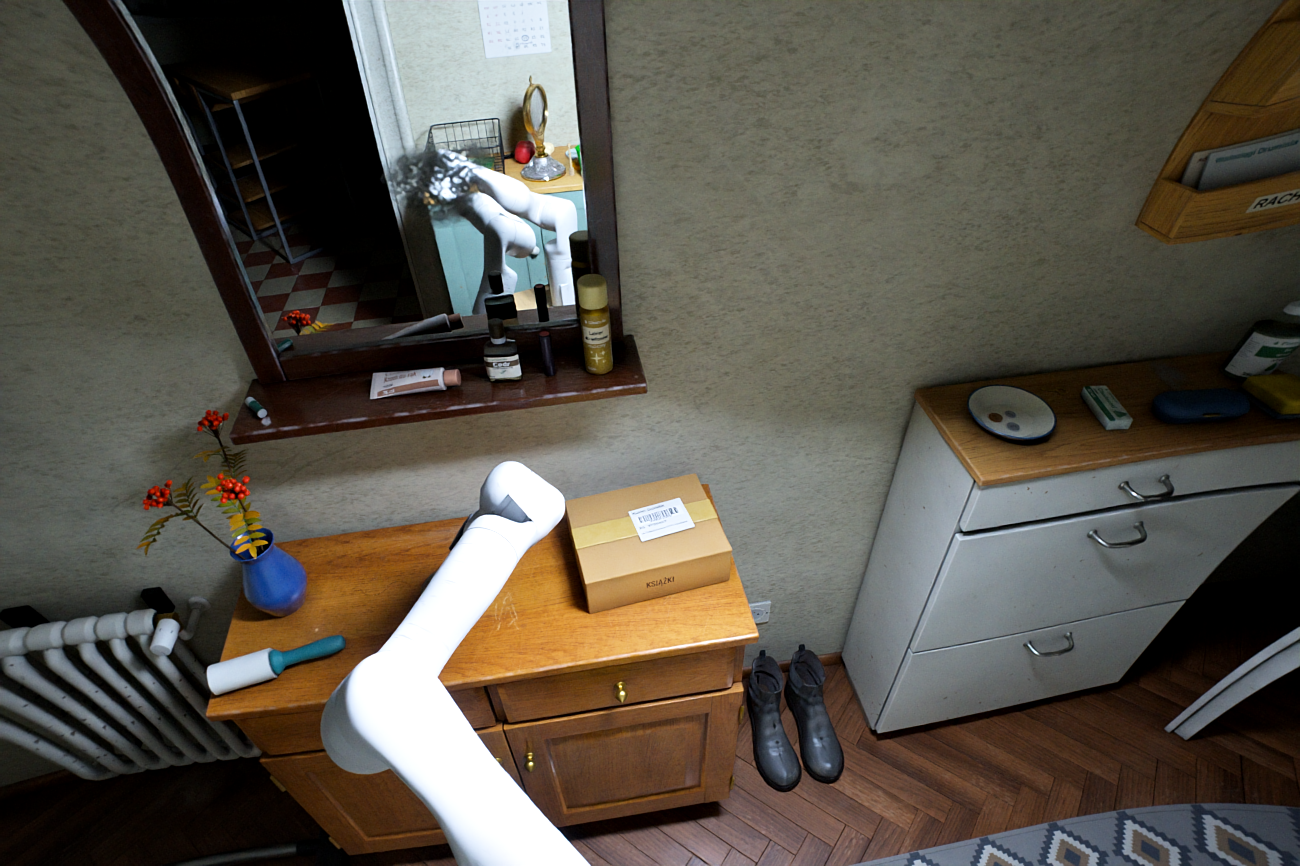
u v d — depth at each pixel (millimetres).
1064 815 1677
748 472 1472
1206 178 1129
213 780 1832
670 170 1025
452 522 1392
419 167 955
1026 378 1367
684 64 931
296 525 1380
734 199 1069
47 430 1149
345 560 1331
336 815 1412
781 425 1396
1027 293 1268
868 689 1820
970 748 1823
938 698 1715
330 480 1318
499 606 1237
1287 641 1504
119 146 886
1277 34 1008
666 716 1323
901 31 937
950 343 1321
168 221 957
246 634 1213
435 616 719
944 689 1687
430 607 723
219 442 1112
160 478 1253
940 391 1347
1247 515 1388
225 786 1820
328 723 608
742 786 1785
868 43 943
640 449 1383
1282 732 1834
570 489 1427
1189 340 1408
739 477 1478
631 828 1721
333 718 598
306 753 1241
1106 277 1269
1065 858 1603
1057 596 1481
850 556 1722
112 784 1849
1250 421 1247
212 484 1067
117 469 1224
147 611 1356
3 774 1801
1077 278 1261
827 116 1005
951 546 1316
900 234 1151
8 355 1053
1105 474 1224
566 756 1378
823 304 1220
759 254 1137
